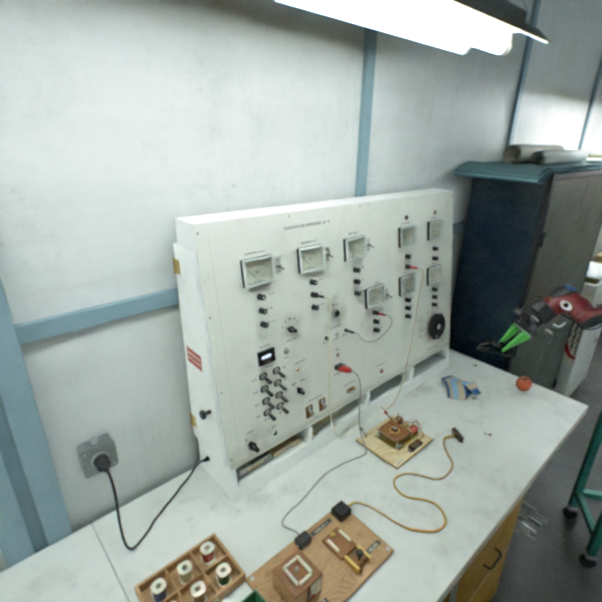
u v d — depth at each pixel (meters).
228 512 1.207
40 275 0.925
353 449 1.462
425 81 1.629
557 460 2.712
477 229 2.102
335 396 1.465
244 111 1.142
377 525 1.181
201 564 1.056
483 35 1.108
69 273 0.964
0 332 0.878
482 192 2.036
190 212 1.123
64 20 0.819
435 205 1.689
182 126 1.039
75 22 0.831
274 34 1.133
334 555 1.078
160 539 1.123
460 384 1.789
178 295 1.153
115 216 0.995
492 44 1.152
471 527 1.183
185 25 0.973
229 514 1.201
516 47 2.019
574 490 2.229
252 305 1.153
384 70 1.459
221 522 1.176
